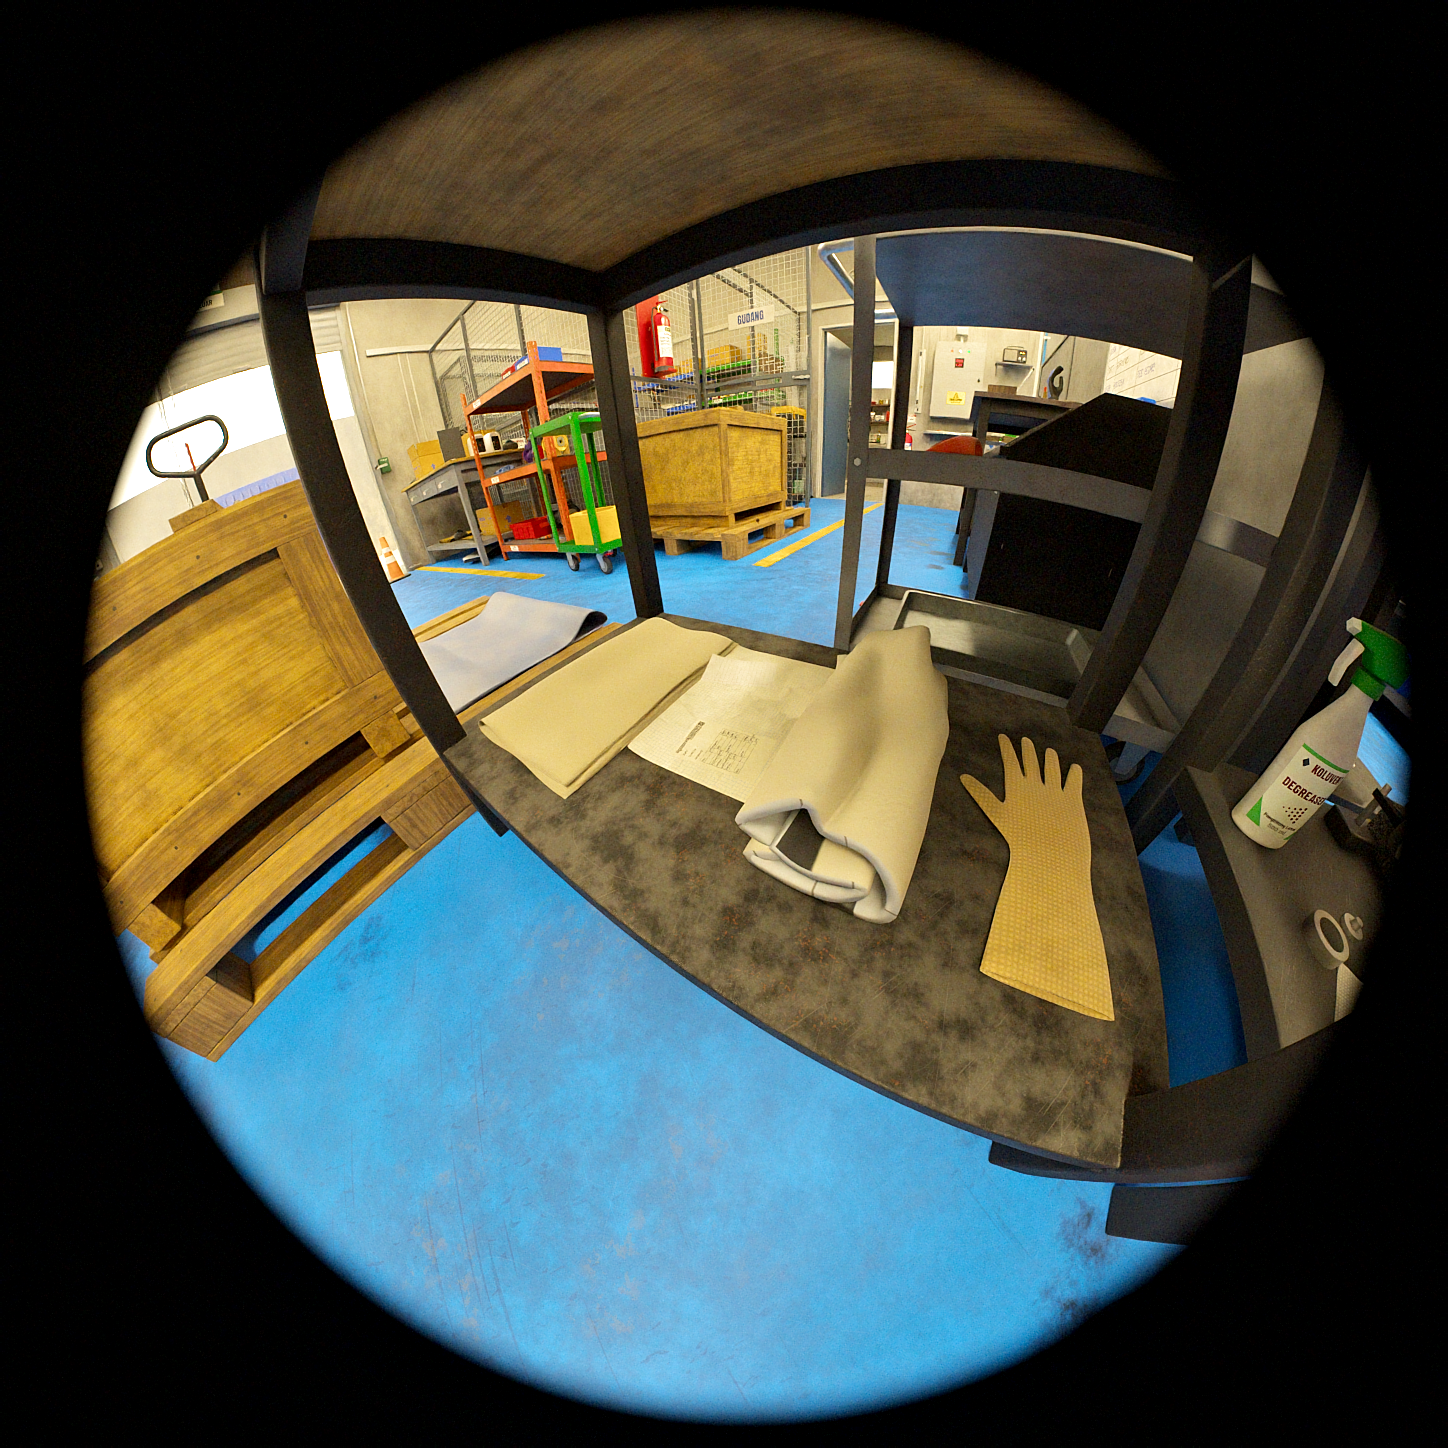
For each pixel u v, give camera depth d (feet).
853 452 1.651
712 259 1.101
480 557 8.429
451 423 10.008
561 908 1.535
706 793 1.237
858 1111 0.907
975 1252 0.499
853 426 1.579
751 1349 0.363
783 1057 1.067
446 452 7.038
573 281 1.228
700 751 1.402
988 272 1.106
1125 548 2.163
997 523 2.676
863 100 0.387
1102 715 1.289
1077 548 2.399
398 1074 0.876
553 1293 0.443
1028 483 1.317
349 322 5.608
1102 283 0.851
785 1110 0.931
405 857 1.629
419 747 1.786
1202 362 0.507
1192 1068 0.661
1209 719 0.934
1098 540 2.268
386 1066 0.885
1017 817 1.024
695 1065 1.054
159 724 0.635
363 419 7.376
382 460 8.386
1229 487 1.236
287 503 0.976
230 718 0.962
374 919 1.383
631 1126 0.889
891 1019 0.671
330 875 1.543
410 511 10.025
